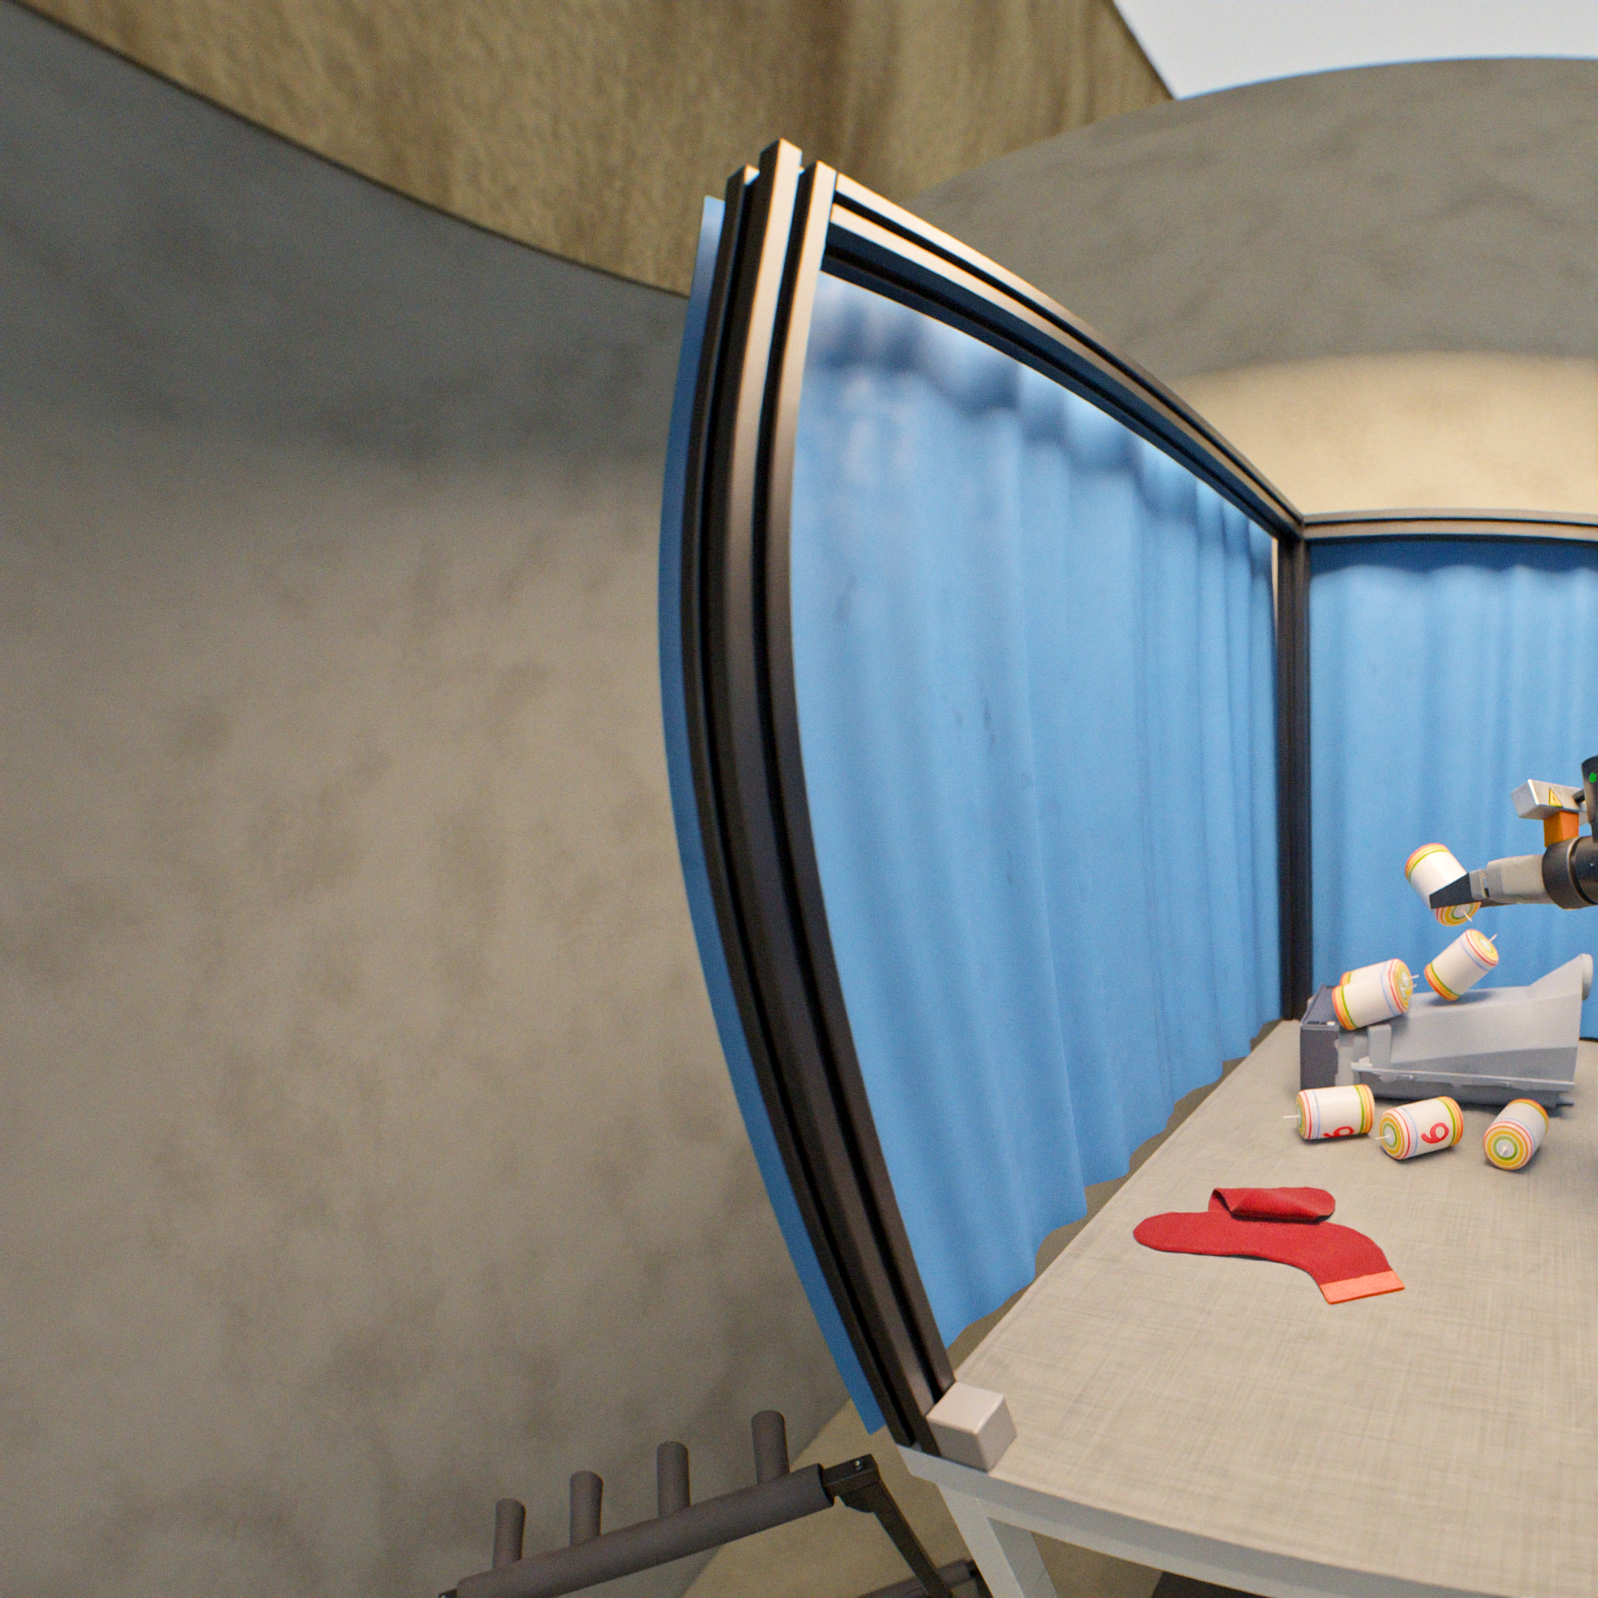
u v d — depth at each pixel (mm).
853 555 301
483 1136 692
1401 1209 721
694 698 229
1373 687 967
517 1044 726
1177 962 883
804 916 304
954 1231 538
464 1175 666
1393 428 808
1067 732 557
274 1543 310
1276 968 1190
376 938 457
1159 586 651
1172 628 691
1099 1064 713
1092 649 566
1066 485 452
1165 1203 733
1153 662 682
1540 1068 868
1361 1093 828
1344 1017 877
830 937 321
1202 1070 975
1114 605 563
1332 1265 637
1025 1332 569
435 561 299
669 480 169
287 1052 353
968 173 461
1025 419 376
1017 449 374
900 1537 607
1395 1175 777
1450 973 871
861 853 391
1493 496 844
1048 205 542
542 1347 813
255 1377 321
